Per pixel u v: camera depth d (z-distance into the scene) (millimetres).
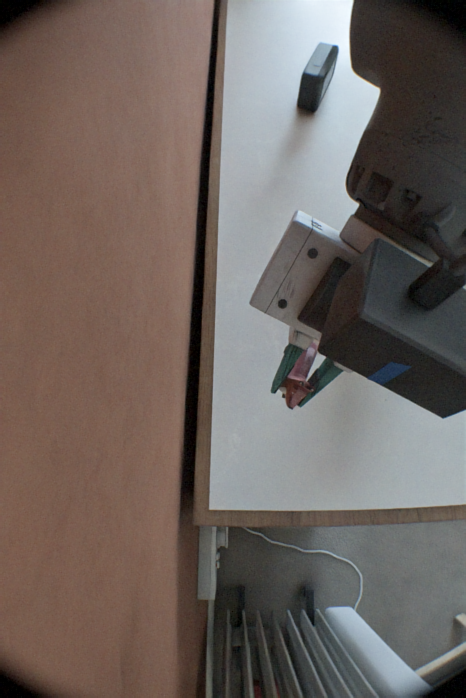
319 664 693
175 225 362
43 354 111
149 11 212
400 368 129
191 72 445
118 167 178
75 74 120
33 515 103
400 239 188
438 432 435
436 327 123
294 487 415
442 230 166
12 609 87
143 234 235
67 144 120
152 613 262
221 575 1065
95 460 156
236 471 422
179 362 403
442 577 1047
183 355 435
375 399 451
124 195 191
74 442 134
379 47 160
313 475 420
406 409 446
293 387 263
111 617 168
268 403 450
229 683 615
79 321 139
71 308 131
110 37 150
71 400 132
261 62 704
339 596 1039
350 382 459
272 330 485
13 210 92
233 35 747
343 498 410
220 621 1017
